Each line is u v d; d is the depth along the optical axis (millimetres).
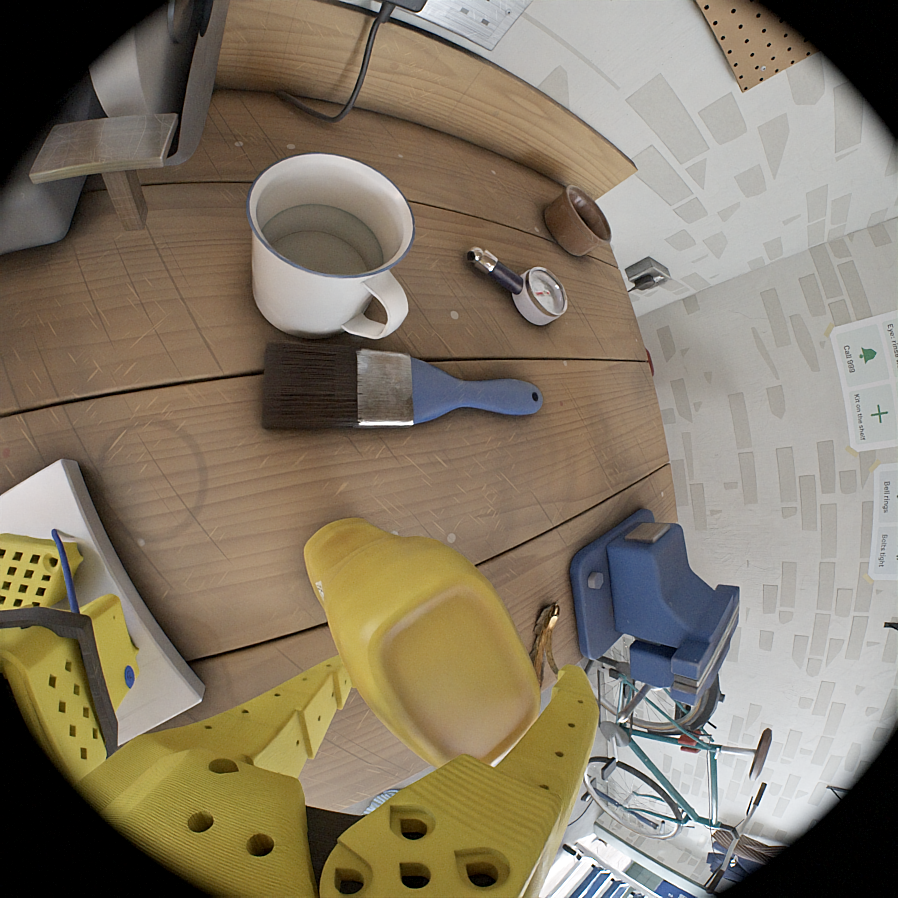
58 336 103
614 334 400
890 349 481
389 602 60
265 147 182
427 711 58
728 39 134
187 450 146
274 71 163
